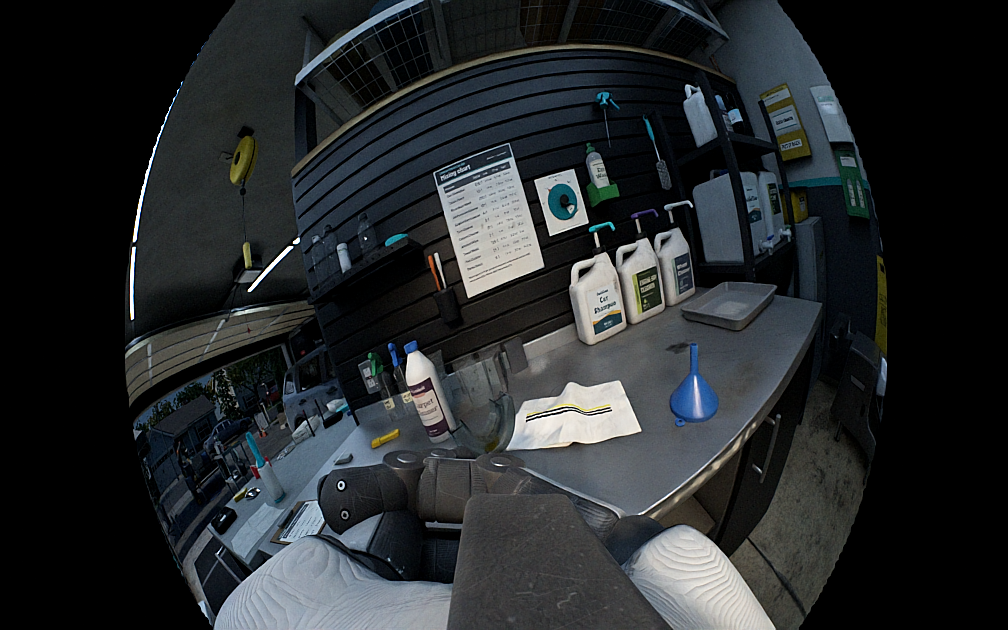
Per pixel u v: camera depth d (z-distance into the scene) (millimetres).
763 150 448
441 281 765
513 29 626
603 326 689
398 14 402
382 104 623
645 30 599
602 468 288
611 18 565
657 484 221
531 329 812
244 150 471
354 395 813
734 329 385
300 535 272
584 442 344
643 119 658
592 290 668
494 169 705
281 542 243
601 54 635
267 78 356
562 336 807
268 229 1320
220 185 538
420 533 64
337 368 790
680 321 576
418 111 653
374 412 813
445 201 714
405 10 403
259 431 5475
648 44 668
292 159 947
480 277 763
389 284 754
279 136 715
